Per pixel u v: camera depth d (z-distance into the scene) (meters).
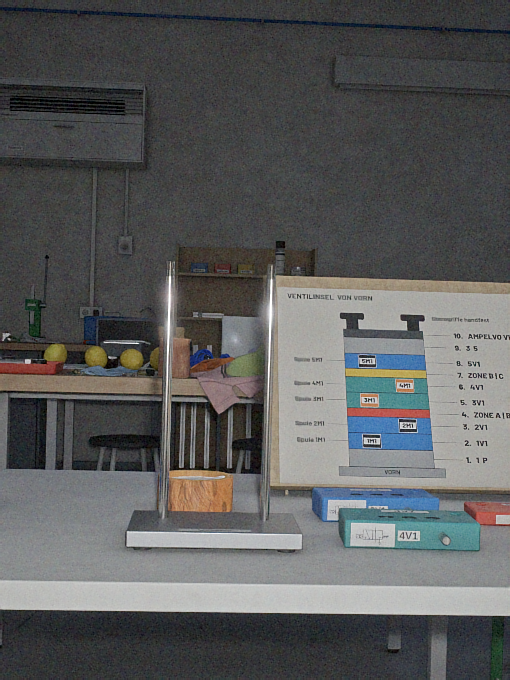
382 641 3.193
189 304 6.635
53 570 0.884
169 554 0.959
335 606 0.861
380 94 6.738
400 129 6.749
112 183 6.645
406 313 1.450
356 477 1.331
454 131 6.770
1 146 6.304
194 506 1.159
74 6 6.614
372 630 3.307
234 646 3.100
